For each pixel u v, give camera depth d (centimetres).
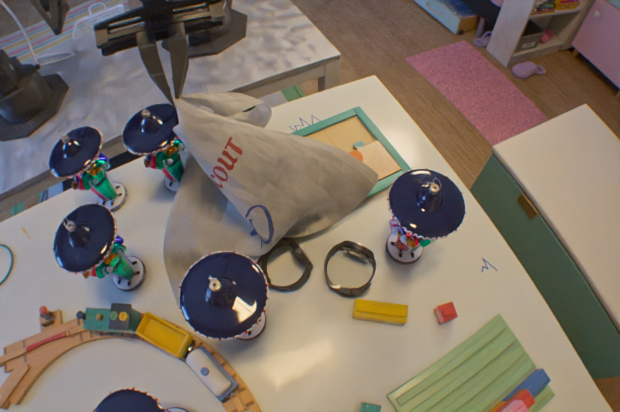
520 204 76.4
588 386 40.9
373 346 45.6
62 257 36.4
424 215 39.8
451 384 41.7
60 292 47.8
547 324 46.3
